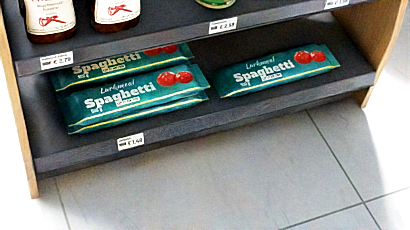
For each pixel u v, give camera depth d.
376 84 1.462
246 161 1.404
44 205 1.285
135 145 1.258
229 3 1.133
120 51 1.083
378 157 1.448
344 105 1.537
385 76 1.613
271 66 1.356
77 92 1.225
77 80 1.241
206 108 1.305
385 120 1.520
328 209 1.347
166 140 1.279
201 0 1.127
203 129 1.303
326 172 1.407
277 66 1.358
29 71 1.036
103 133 1.239
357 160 1.437
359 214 1.347
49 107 1.265
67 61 1.052
